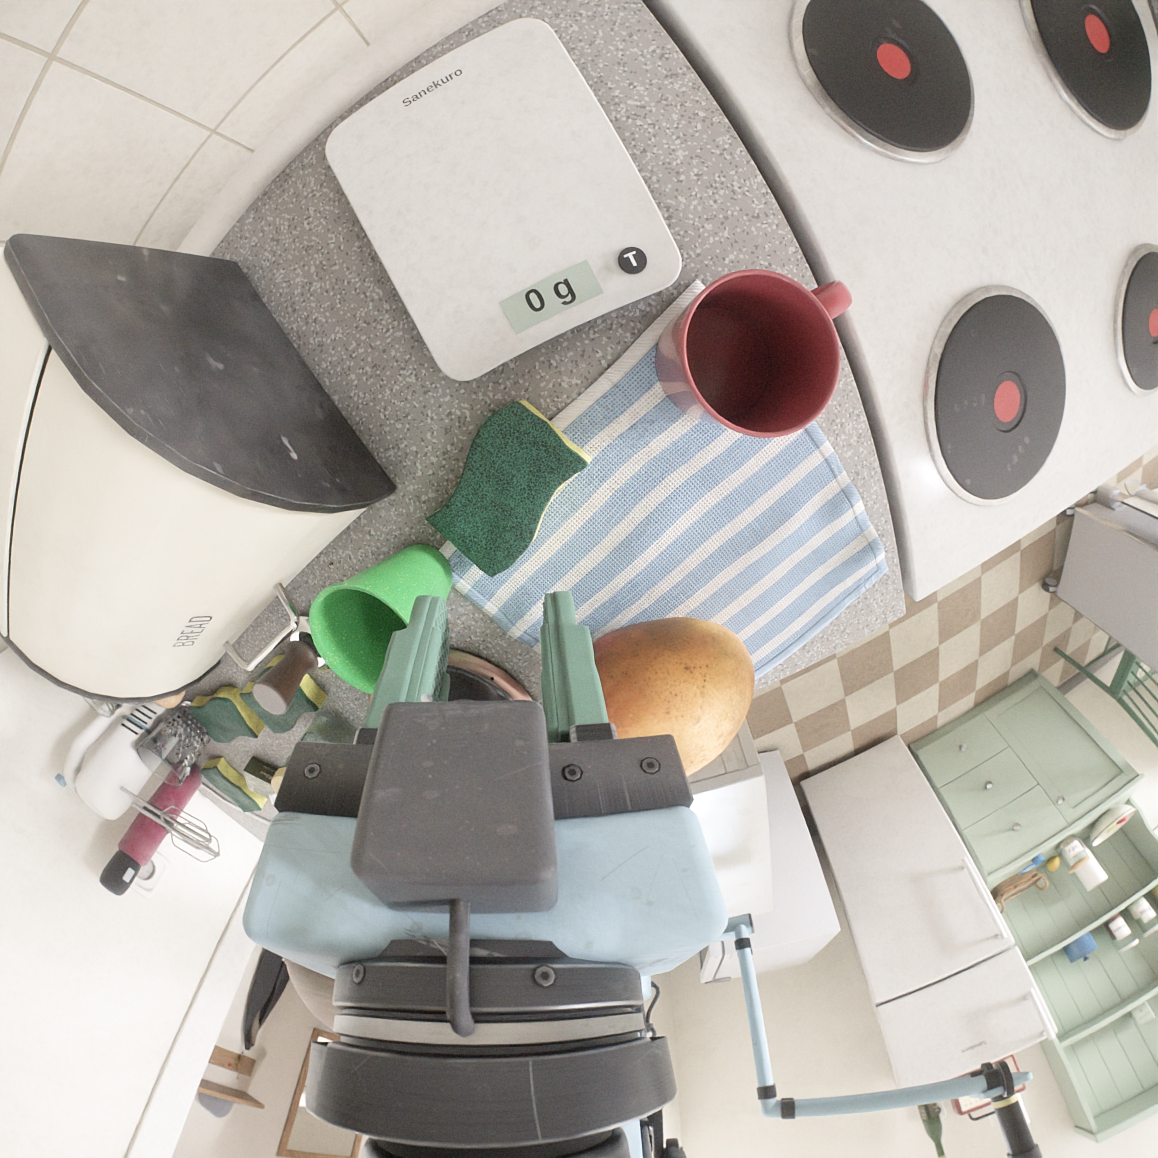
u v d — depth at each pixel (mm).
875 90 134
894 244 197
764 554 321
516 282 221
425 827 57
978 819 1262
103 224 115
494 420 258
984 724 1541
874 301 221
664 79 157
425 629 145
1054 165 128
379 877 50
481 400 276
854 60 125
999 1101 145
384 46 130
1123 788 853
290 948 52
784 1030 1292
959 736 1597
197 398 157
